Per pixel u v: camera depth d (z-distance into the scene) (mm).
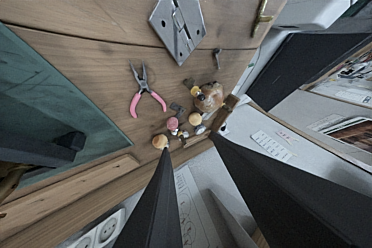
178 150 503
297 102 1436
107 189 372
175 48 138
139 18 112
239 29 183
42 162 125
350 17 576
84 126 169
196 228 344
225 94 334
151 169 427
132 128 228
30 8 89
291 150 627
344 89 1466
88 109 152
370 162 1203
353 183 540
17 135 109
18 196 222
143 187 383
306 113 1403
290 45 497
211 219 362
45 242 303
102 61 122
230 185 442
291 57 492
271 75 576
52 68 111
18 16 90
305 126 1450
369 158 1197
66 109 141
